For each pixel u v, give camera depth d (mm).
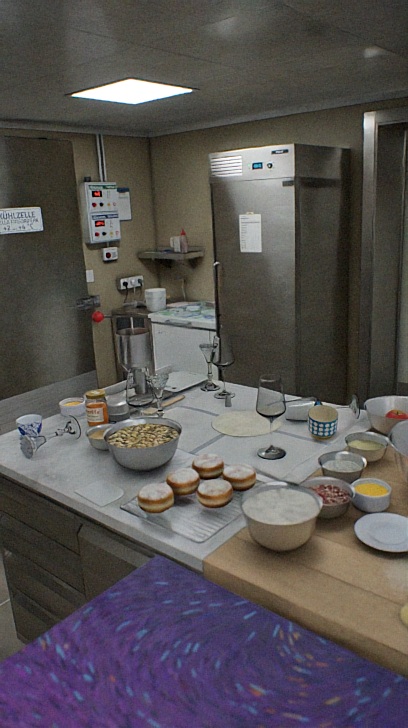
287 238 3046
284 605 1009
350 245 3566
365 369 3698
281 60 2368
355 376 3777
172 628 930
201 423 1830
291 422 1799
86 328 4108
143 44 2028
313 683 807
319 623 965
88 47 2025
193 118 3864
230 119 3896
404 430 1385
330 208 3273
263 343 3329
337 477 1358
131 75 2499
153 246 4641
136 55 2171
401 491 1346
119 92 2832
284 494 1203
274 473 1468
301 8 1724
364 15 1817
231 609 967
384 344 3815
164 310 4057
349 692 789
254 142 3826
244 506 1153
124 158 4268
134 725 755
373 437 1552
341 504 1196
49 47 1995
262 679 819
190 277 4512
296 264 3069
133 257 4487
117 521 1290
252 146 3844
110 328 4407
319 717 752
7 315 3595
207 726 748
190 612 965
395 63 2512
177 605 984
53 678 839
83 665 861
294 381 3253
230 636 906
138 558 1359
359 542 1156
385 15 1826
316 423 1628
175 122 4007
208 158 3250
